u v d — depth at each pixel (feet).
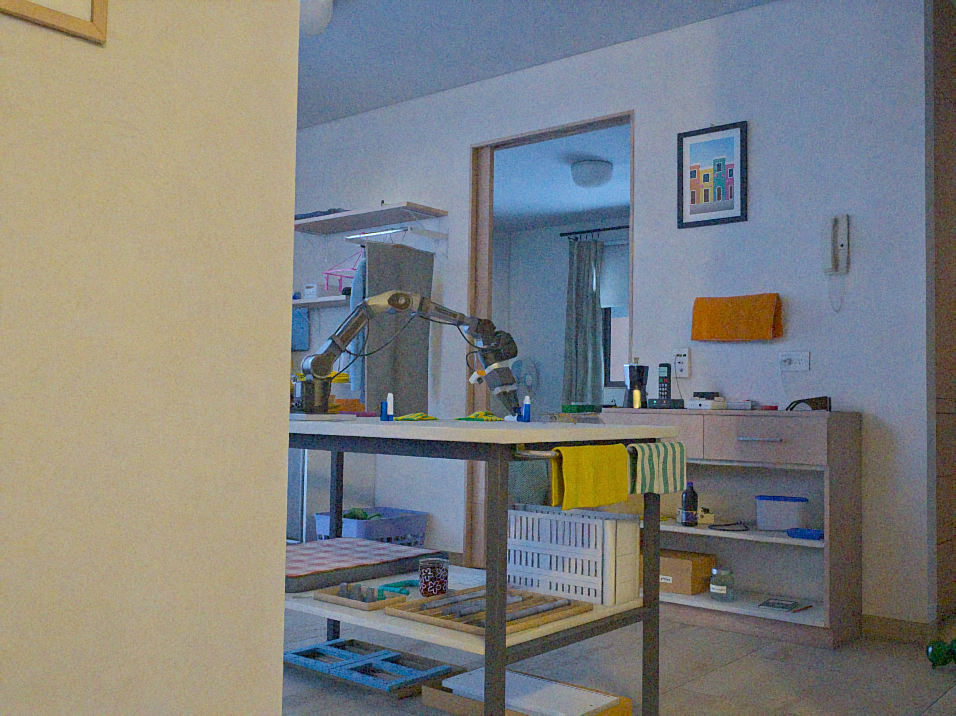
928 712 8.294
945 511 11.350
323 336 17.523
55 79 4.536
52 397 4.498
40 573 4.440
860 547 11.108
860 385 11.248
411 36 13.513
